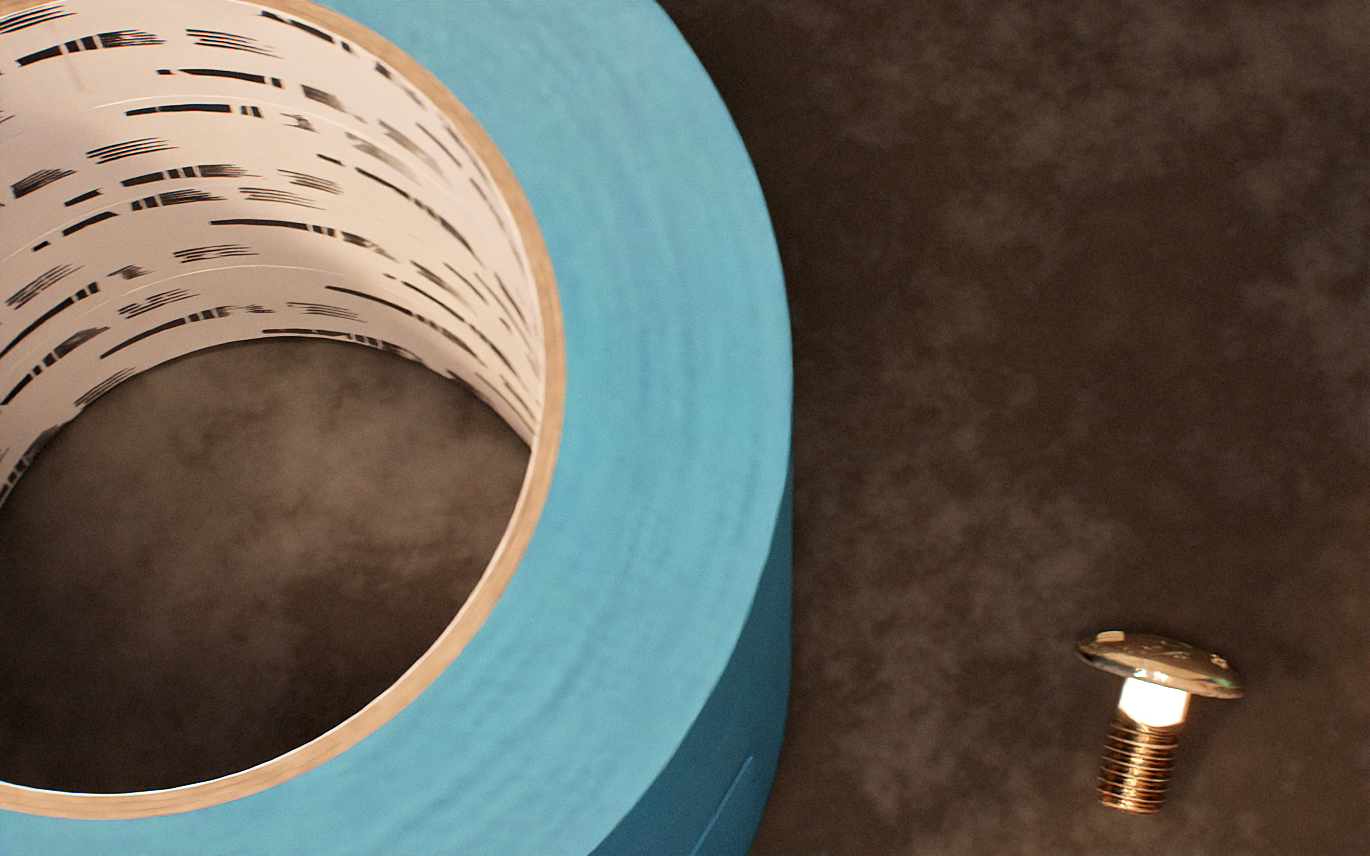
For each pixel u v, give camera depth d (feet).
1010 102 1.441
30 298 1.292
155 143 1.216
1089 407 1.401
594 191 1.076
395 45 1.091
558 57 1.090
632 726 1.028
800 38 1.452
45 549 1.397
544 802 1.021
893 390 1.406
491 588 1.039
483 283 1.229
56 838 1.021
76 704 1.378
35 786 1.369
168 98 1.181
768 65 1.449
